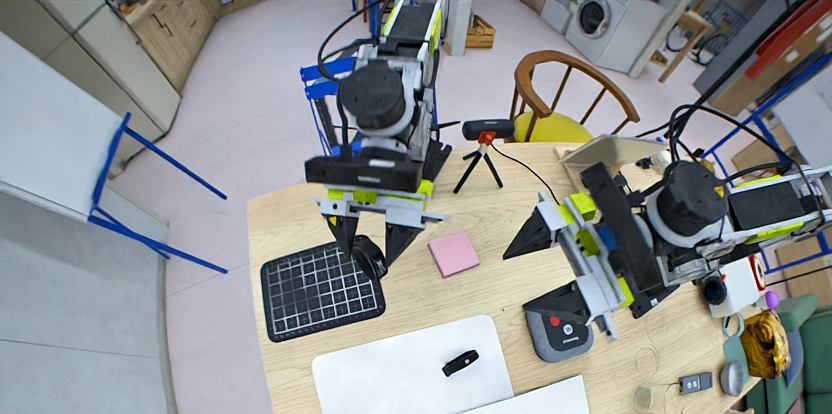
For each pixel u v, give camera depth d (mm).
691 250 346
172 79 1303
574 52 1616
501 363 494
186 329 1247
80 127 380
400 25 236
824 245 523
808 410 732
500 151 559
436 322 507
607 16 1051
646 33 1053
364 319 504
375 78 193
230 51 1623
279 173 1363
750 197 162
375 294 510
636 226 181
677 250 224
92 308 738
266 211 536
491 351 496
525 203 540
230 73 1547
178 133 1449
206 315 1257
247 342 1241
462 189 542
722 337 508
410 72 223
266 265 517
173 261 1297
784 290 1335
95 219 526
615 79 1575
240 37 1671
